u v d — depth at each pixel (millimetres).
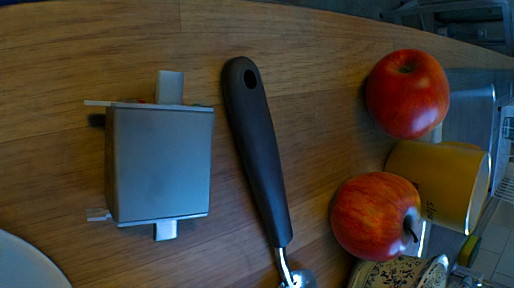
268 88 179
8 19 92
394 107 195
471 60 441
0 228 99
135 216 111
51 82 108
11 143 101
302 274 219
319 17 197
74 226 121
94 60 118
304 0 1367
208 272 171
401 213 186
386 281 234
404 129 202
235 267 183
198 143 124
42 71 105
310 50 195
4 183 100
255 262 192
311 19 192
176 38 140
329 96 213
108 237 132
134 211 111
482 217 725
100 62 120
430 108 187
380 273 245
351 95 229
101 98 123
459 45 391
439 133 359
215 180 165
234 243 179
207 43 150
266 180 166
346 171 238
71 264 121
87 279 127
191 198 125
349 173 242
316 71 201
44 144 110
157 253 149
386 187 195
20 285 101
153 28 132
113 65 124
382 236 183
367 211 191
